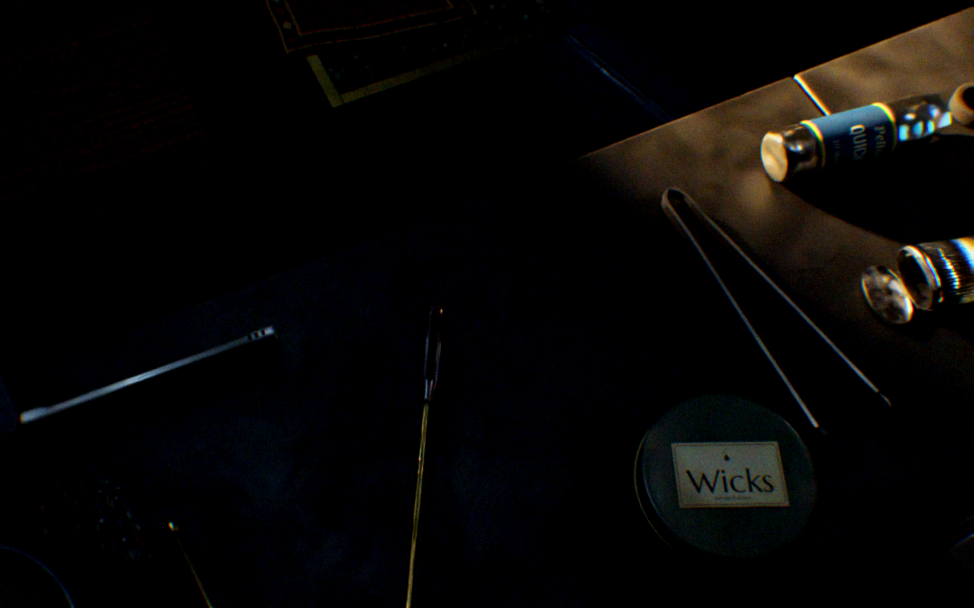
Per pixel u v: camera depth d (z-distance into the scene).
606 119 1.601
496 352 0.612
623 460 0.580
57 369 0.597
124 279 1.666
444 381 0.601
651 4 1.509
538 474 0.575
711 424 0.539
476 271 0.639
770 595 0.545
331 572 0.544
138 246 1.699
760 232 0.661
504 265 0.642
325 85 1.884
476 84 1.897
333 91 1.877
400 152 1.813
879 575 0.553
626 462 0.580
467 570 0.547
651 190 0.675
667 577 0.548
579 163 0.684
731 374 0.610
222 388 0.594
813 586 0.548
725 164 0.688
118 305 1.642
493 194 0.669
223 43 1.927
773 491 0.521
